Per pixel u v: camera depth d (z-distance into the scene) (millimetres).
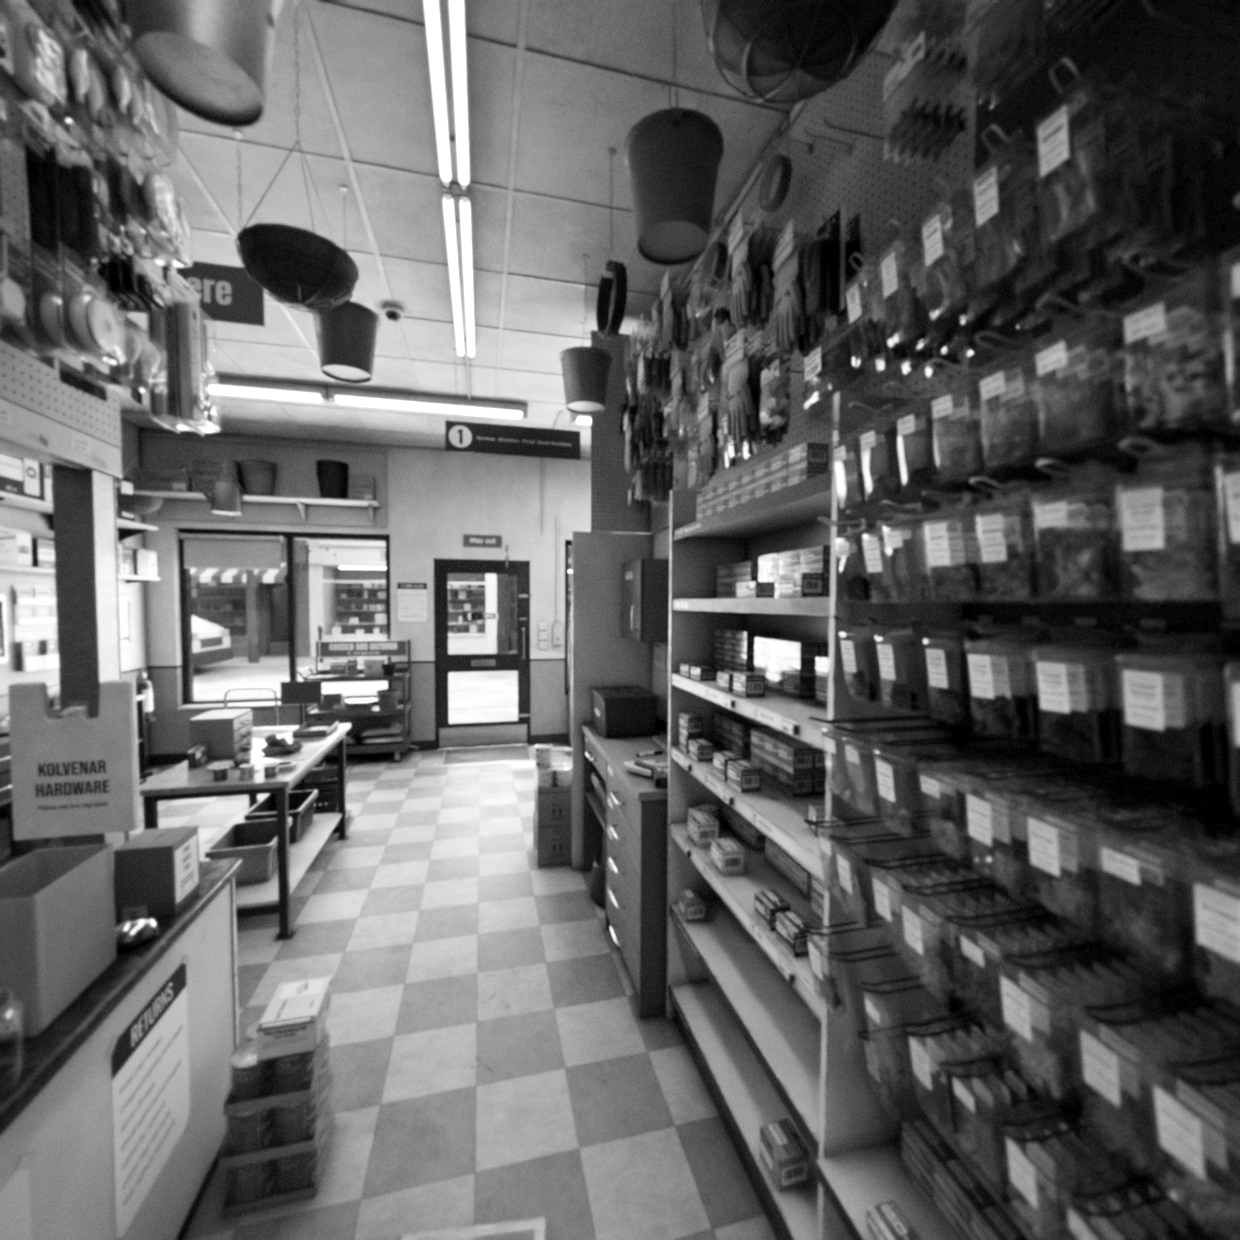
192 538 5639
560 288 3002
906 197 1374
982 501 831
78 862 1189
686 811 2195
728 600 1655
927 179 1309
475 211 2411
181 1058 1403
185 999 1424
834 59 858
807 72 878
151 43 947
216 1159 1628
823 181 1705
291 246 1468
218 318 2018
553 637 6471
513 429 3834
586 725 3357
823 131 1703
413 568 6114
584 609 3401
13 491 3656
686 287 2832
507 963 2556
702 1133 1741
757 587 1533
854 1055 1203
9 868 1106
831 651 1160
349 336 2214
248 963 2548
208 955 1546
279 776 2741
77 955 1094
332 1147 1691
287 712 5873
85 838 1516
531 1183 1589
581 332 3490
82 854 1190
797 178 1844
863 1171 1166
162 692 5593
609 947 2678
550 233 2556
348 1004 2291
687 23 1625
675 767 2176
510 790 4908
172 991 1365
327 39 1677
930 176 1300
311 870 3431
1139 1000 615
